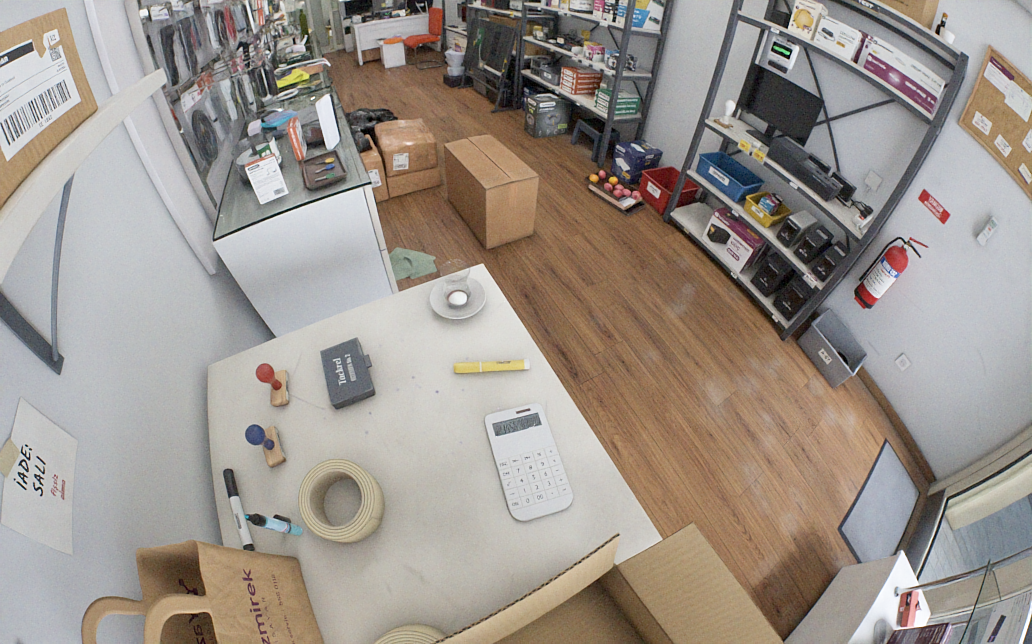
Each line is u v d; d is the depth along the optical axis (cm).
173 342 47.3
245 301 90.4
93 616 8.9
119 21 26.3
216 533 38.4
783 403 150.6
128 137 38.5
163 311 46.3
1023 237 44.2
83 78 11.5
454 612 36.1
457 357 59.9
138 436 30.7
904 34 65.3
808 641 66.6
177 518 31.5
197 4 56.3
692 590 24.9
